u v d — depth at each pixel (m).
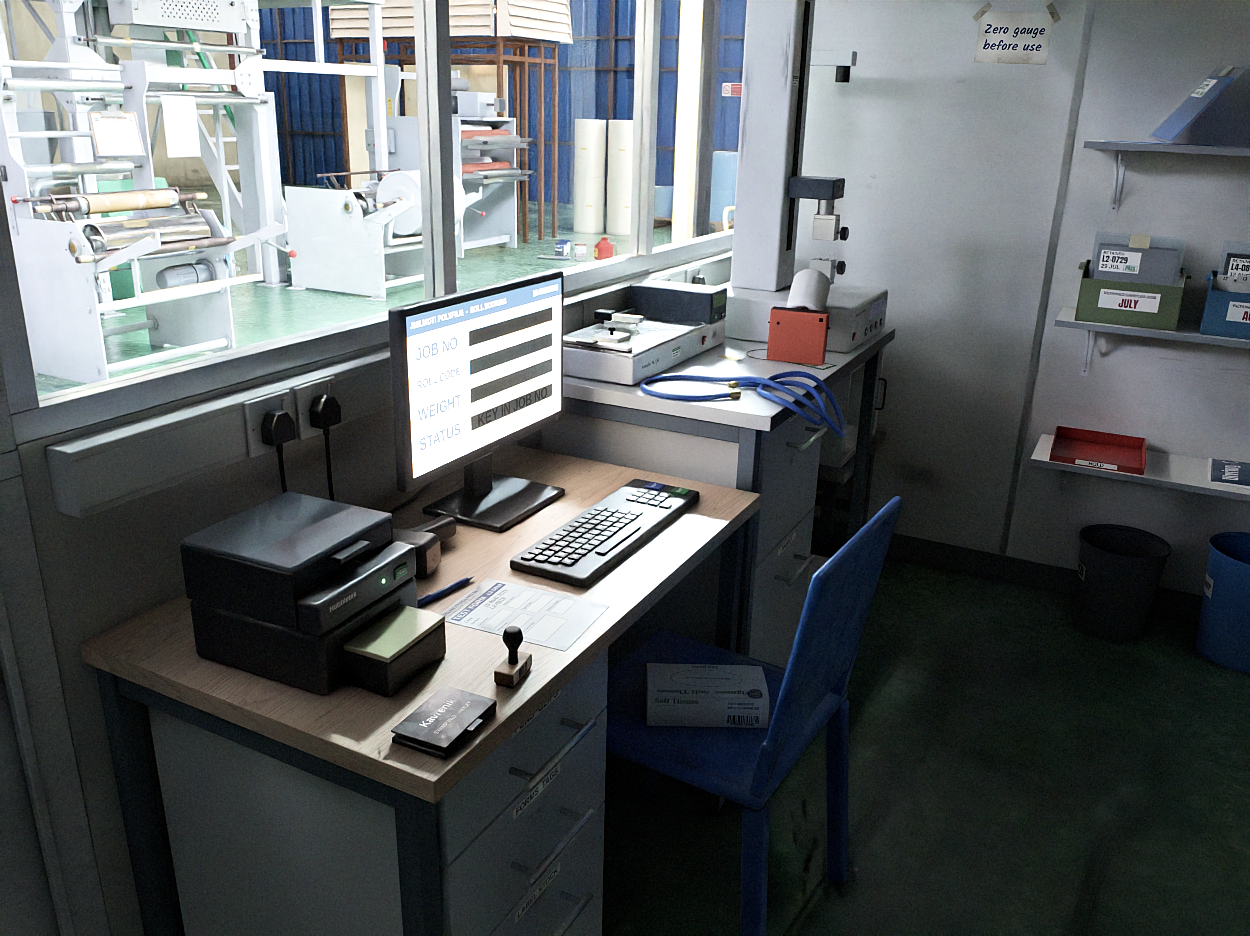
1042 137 2.917
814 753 2.422
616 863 2.052
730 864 2.057
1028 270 3.040
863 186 3.194
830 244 3.297
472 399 1.741
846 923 1.912
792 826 2.172
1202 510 3.005
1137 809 2.246
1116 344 2.985
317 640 1.223
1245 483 2.712
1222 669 2.835
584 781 1.510
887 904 1.961
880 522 1.611
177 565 1.485
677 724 1.740
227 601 1.269
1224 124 2.701
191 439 1.404
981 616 3.107
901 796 2.276
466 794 1.210
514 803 1.324
